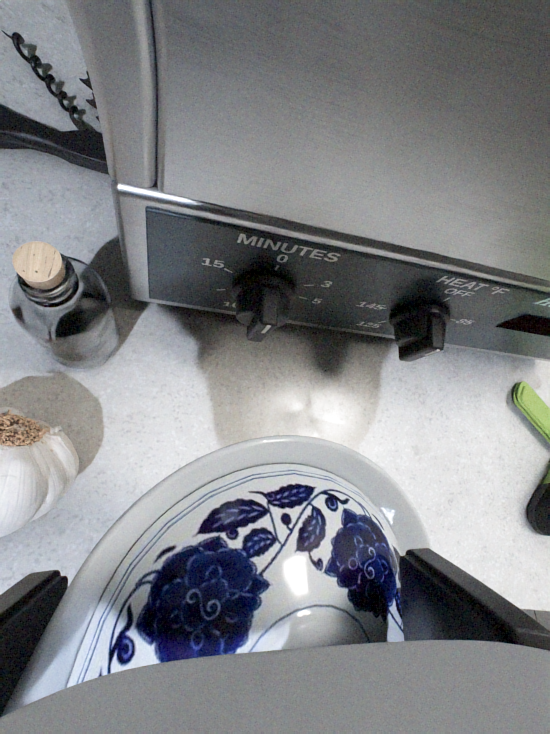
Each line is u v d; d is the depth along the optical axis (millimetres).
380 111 97
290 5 77
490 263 167
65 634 76
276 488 92
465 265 172
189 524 85
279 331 268
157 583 79
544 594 284
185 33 83
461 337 261
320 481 99
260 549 83
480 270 175
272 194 131
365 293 200
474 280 181
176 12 80
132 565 82
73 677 79
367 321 240
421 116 98
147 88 95
